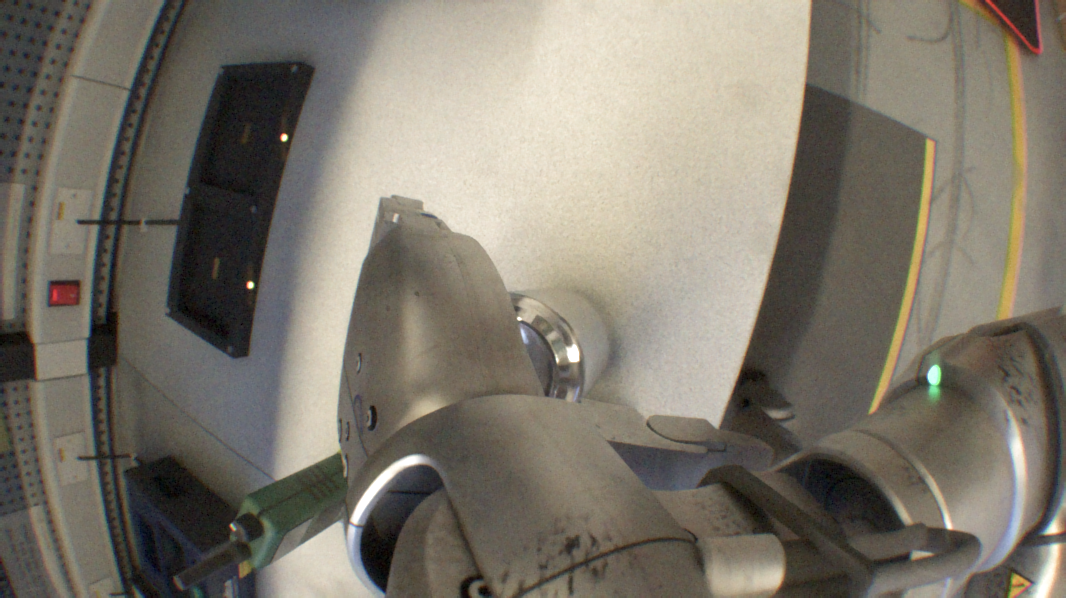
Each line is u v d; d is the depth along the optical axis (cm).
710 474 9.1
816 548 6.0
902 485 6.6
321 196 37.3
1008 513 5.7
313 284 37.9
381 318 11.3
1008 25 66.5
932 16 82.8
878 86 93.5
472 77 32.9
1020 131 75.4
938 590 5.3
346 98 36.3
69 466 42.3
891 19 88.7
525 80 31.7
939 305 92.0
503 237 32.8
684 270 29.4
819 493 10.4
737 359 28.6
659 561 5.6
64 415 41.8
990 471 6.0
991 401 6.7
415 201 21.1
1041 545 6.5
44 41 27.6
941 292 91.7
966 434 6.7
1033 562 7.0
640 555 5.6
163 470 43.3
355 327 13.7
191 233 41.2
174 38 51.5
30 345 36.0
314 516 29.3
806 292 104.4
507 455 7.3
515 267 32.6
